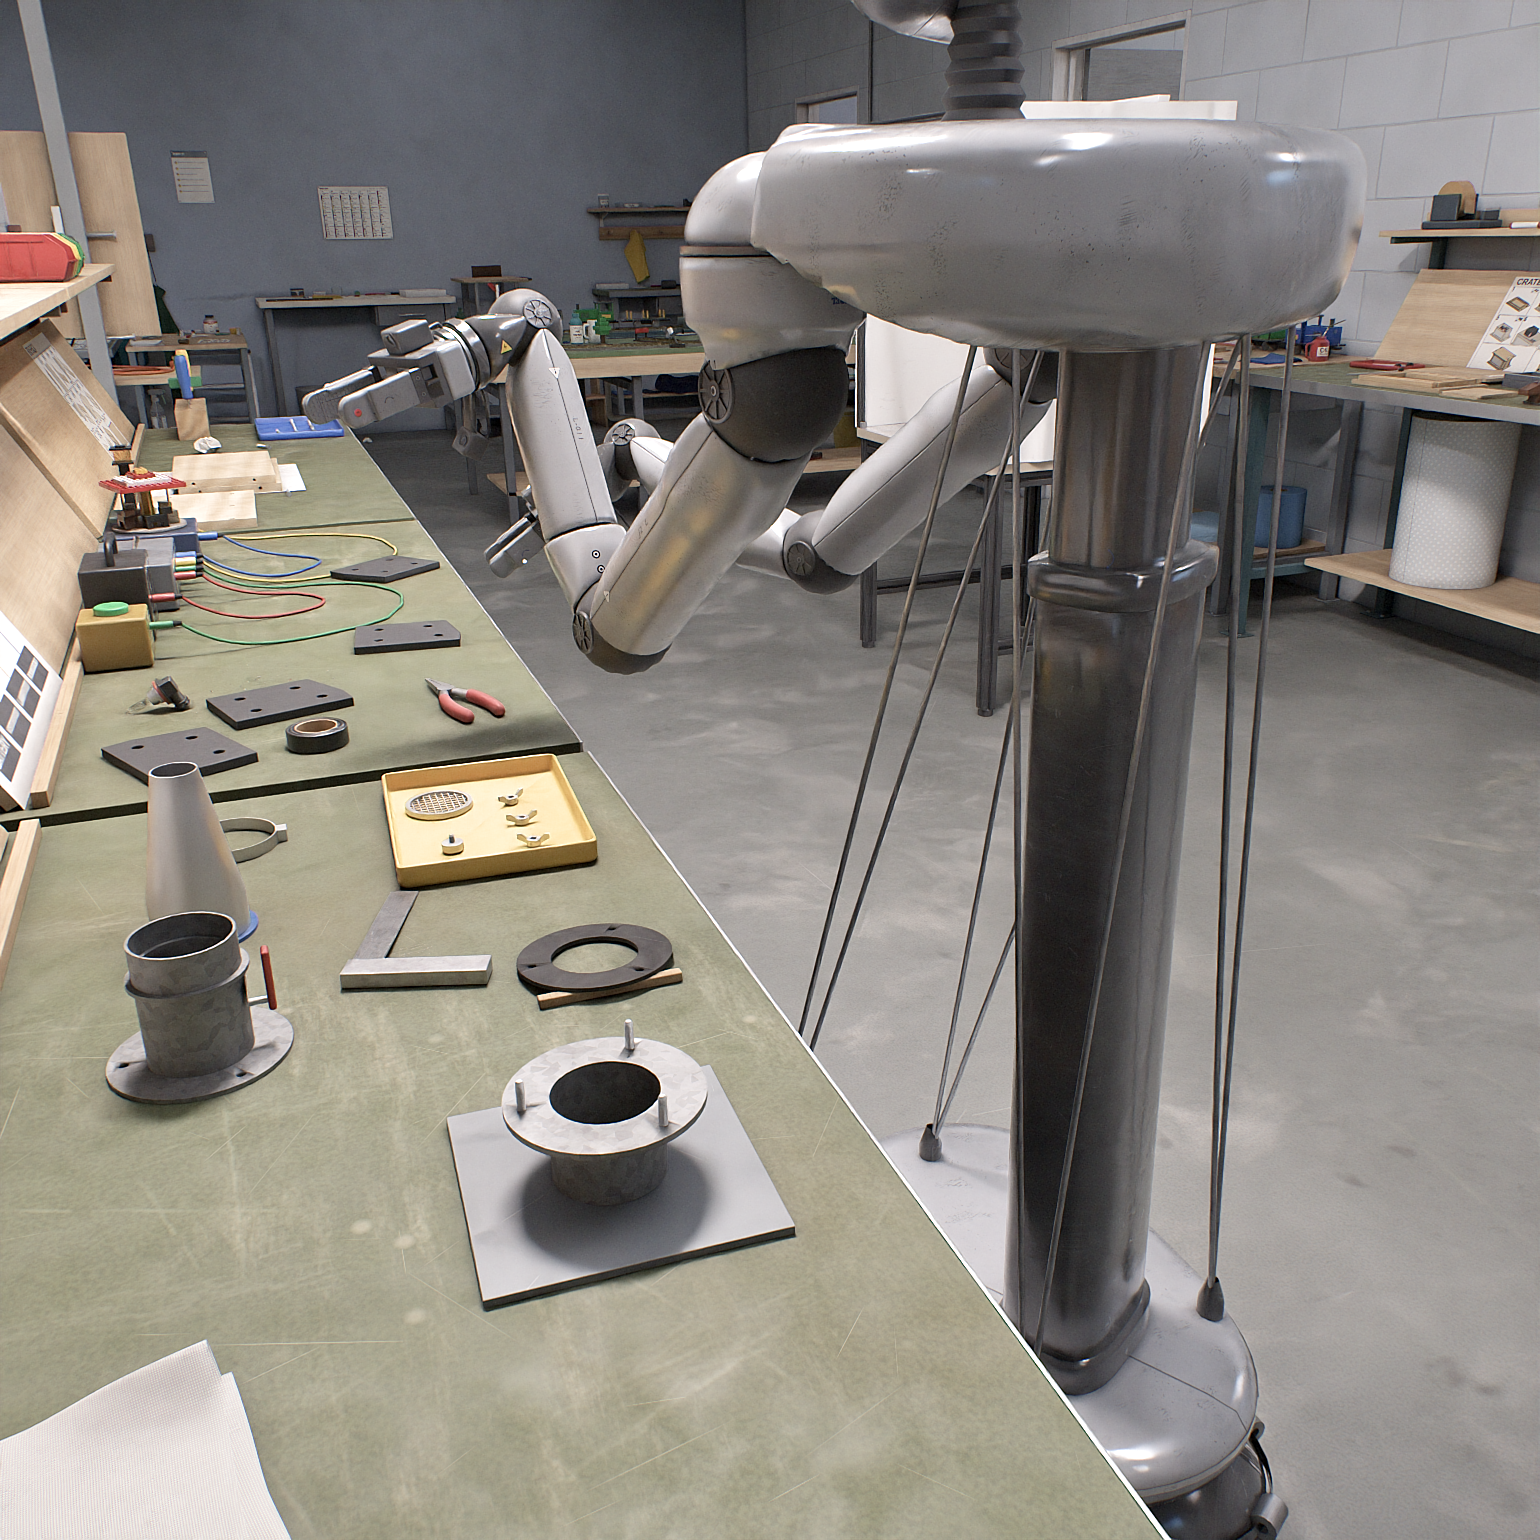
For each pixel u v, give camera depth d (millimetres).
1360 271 4988
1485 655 4590
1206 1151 2207
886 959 2789
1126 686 1156
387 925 1069
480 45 9440
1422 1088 2358
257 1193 784
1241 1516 1396
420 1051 914
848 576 1644
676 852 3280
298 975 1010
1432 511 4378
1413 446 4403
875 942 2855
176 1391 629
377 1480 606
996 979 1608
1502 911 2939
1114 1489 594
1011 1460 608
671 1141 811
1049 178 873
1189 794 3551
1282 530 5165
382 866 1178
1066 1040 1284
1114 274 916
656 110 9945
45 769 1360
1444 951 2786
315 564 2219
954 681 4448
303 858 1196
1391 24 4732
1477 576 4411
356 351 9780
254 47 9012
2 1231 761
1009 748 3880
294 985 997
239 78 9037
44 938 1071
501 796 1280
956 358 4645
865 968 2757
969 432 1445
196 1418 624
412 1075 888
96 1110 862
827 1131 825
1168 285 943
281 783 1361
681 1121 745
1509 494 4378
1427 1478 1647
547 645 4912
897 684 4430
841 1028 2555
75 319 4822
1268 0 5235
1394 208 4814
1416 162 4706
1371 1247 2003
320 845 1221
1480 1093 2343
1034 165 869
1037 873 1251
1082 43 6371
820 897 3049
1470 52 4464
